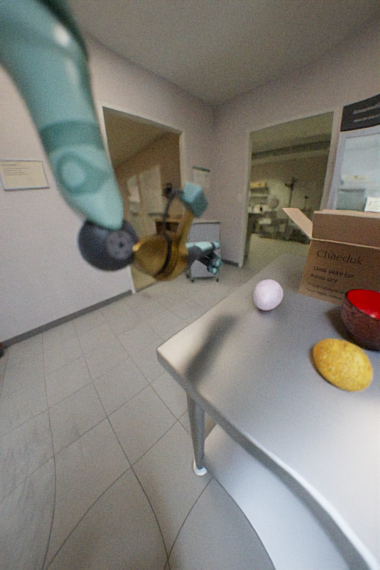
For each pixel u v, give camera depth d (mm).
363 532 78
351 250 261
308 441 117
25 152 983
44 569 394
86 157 96
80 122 87
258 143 3585
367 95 1082
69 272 1465
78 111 84
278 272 480
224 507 456
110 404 839
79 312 1620
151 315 1638
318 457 105
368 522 80
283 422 135
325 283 311
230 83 1626
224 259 3016
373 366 171
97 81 1136
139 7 882
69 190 100
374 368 169
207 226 1985
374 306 231
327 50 1141
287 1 887
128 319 1585
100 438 674
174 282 2351
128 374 1027
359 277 264
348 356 158
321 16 958
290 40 1075
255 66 1347
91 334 1386
